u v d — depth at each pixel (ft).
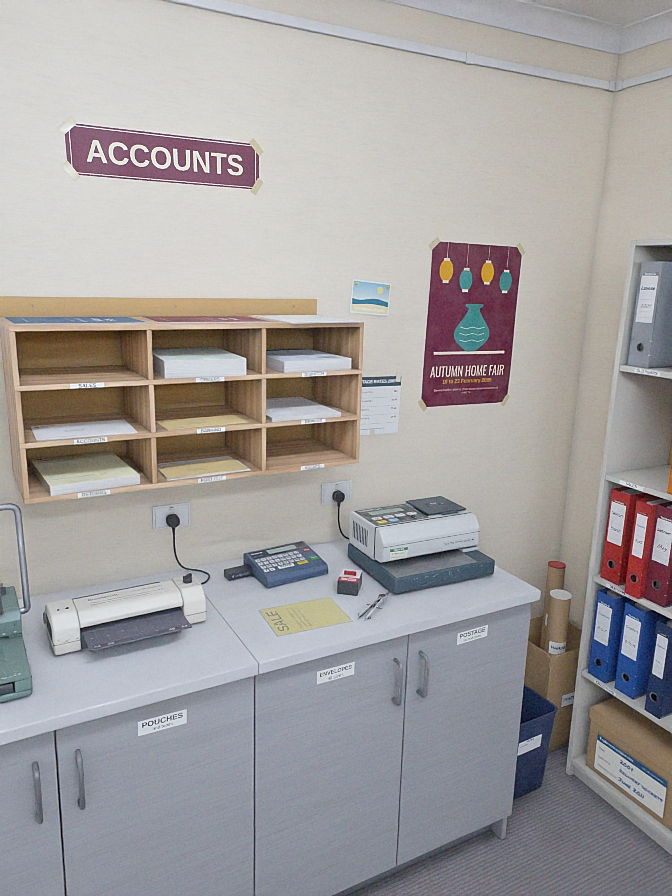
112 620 5.586
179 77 6.081
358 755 6.241
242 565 6.966
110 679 5.158
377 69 6.926
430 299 7.830
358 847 6.500
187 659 5.437
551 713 8.042
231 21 6.182
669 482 7.007
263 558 6.936
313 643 5.710
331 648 5.718
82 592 6.507
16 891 4.974
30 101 5.604
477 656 6.688
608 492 7.747
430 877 7.109
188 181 6.303
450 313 8.000
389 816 6.604
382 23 6.845
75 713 4.788
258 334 5.991
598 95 8.315
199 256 6.506
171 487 6.891
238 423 6.073
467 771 6.992
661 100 7.894
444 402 8.269
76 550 6.587
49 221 5.853
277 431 7.275
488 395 8.561
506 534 9.277
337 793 6.223
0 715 4.735
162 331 6.472
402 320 7.731
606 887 7.073
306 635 5.832
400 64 7.030
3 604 5.434
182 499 6.974
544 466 9.324
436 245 7.711
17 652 5.139
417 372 7.989
